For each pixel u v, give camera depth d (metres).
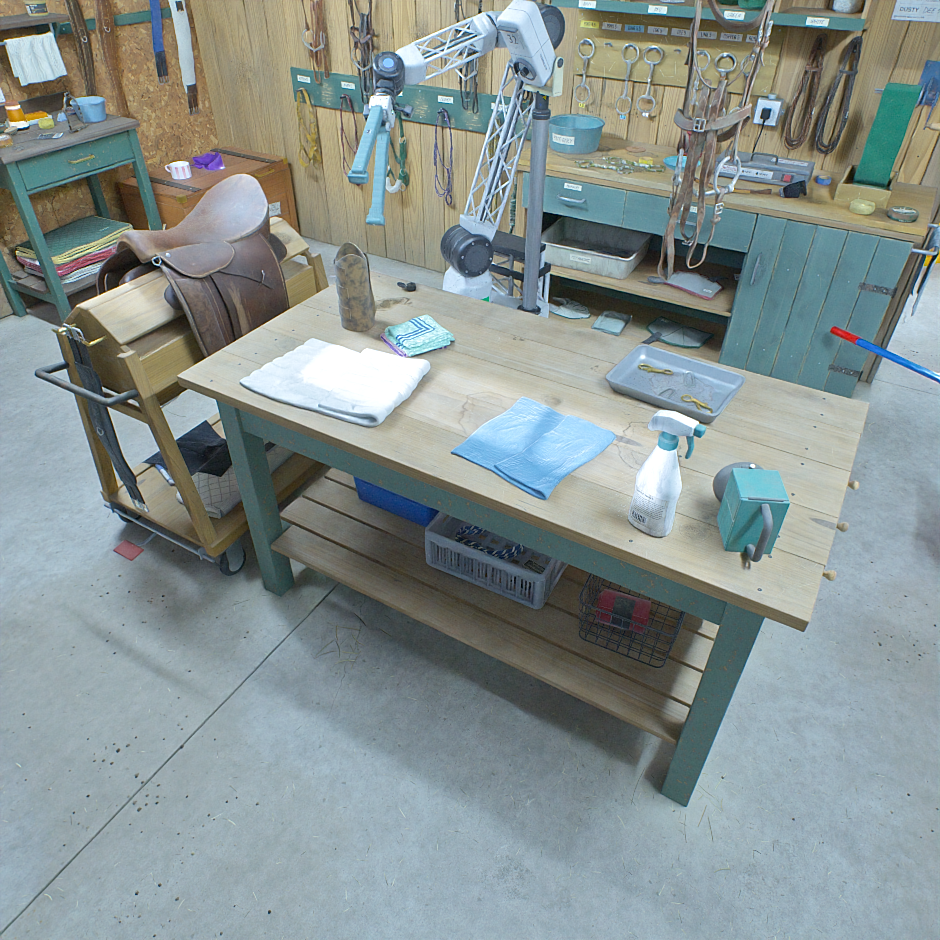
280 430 1.769
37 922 1.551
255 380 1.738
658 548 1.319
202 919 1.557
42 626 2.166
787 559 1.299
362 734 1.896
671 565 1.286
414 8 3.366
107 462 2.284
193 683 2.014
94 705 1.959
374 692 1.994
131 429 2.945
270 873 1.629
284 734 1.895
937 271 4.183
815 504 1.415
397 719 1.930
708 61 2.842
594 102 3.183
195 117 4.267
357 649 2.106
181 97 4.145
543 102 2.194
